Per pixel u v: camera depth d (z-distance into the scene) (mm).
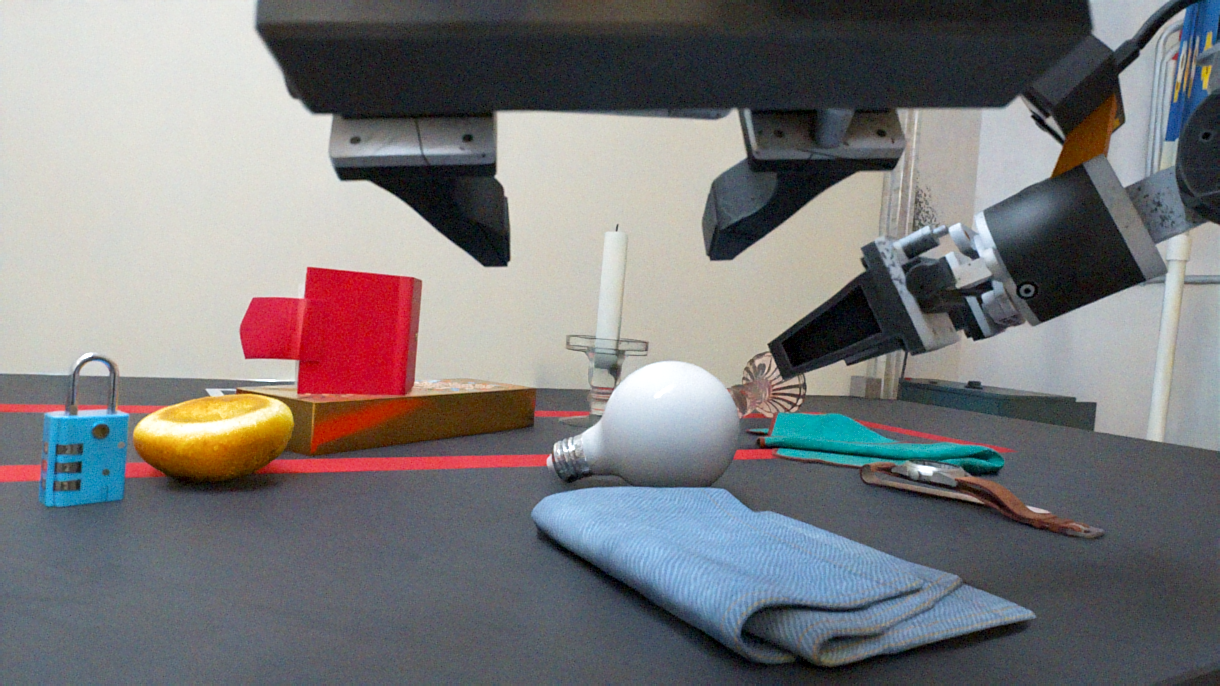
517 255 1030
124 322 805
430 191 236
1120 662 267
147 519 335
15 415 545
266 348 518
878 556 343
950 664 254
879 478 584
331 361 531
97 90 780
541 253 1048
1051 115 298
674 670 233
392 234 943
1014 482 614
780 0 116
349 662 220
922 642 259
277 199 874
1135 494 604
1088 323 2110
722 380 1222
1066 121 305
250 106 853
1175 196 337
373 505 390
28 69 751
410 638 240
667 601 266
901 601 285
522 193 1028
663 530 338
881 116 224
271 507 370
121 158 794
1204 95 1569
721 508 389
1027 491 579
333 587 276
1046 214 318
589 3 113
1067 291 320
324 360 528
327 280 525
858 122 223
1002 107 143
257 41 853
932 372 2377
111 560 283
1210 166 293
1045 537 439
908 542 405
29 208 758
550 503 357
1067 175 322
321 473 449
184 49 817
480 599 277
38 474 392
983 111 2420
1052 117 302
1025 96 305
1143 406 1981
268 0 109
